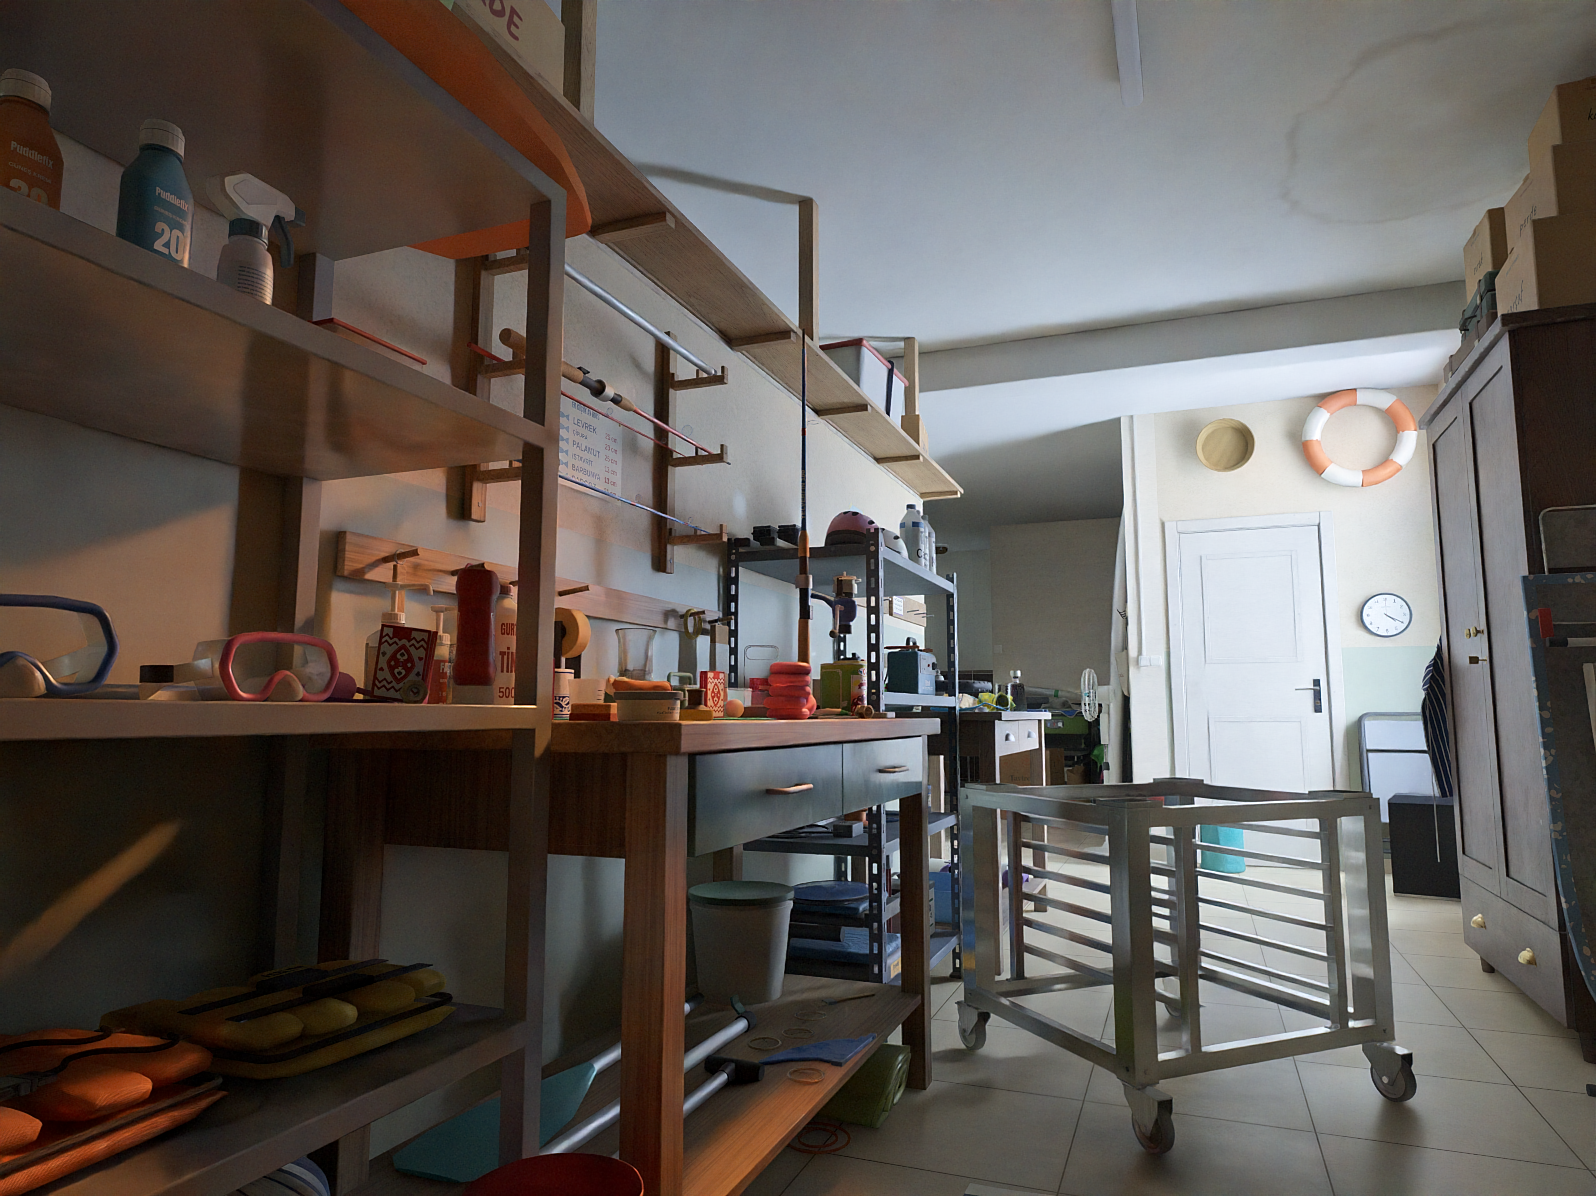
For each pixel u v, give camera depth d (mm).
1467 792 3422
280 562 1440
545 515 1281
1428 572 5682
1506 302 3071
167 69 1056
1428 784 5443
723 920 2305
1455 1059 2580
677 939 1272
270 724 886
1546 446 2708
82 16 976
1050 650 9773
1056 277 4370
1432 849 4800
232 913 1345
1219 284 4440
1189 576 6153
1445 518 3550
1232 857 5586
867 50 2877
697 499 2687
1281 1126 2159
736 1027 2057
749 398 3042
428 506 1727
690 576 2631
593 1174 1164
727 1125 1628
